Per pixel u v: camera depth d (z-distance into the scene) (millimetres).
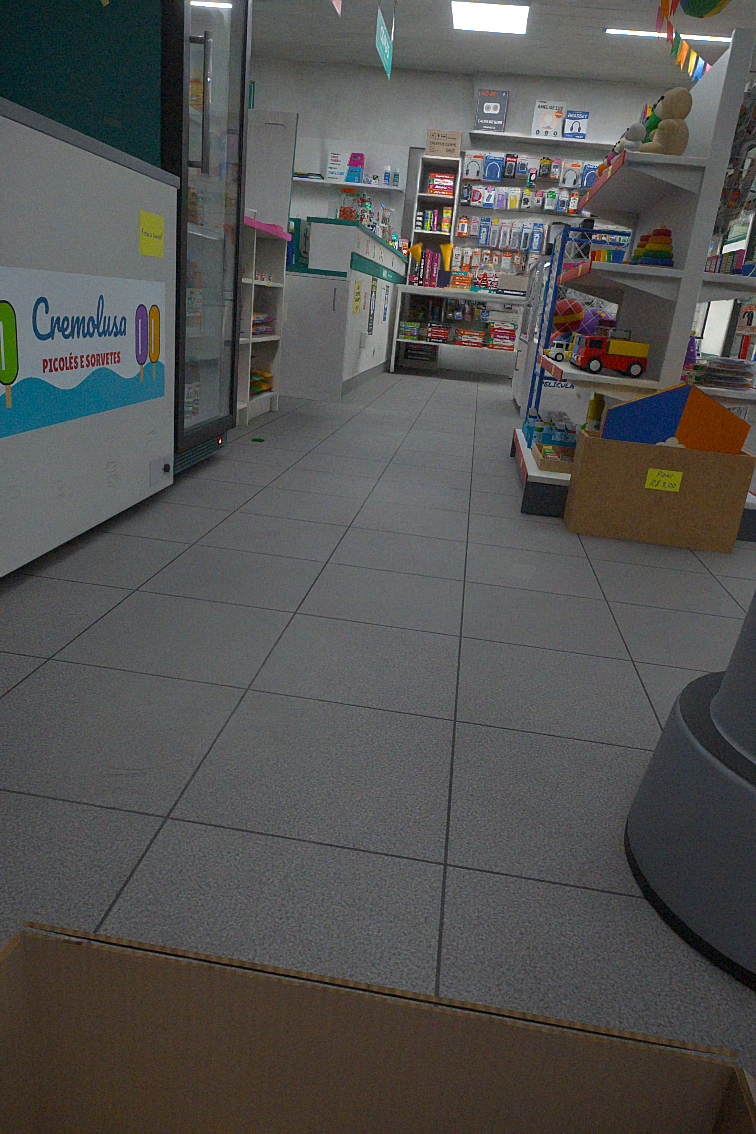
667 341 2381
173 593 1613
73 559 1744
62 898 801
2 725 1089
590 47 6721
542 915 846
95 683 1227
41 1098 502
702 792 820
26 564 1685
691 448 2294
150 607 1532
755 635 831
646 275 2348
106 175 1680
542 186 7940
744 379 2535
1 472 1444
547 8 5981
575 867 927
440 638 1532
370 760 1099
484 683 1364
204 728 1134
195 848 891
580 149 7808
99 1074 488
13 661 1268
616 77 7450
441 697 1299
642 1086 435
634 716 1304
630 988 765
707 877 807
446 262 7406
